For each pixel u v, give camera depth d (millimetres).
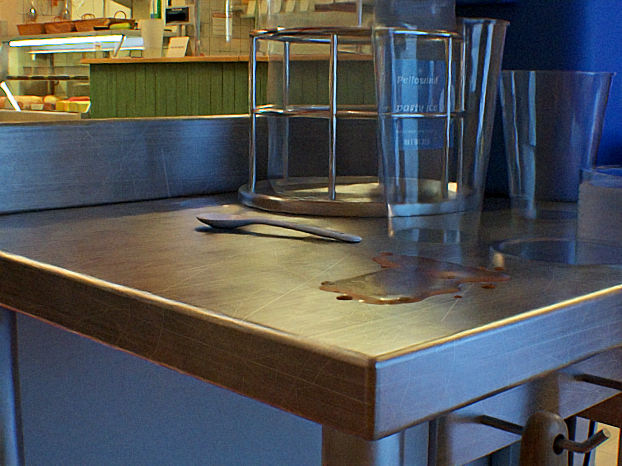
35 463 917
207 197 904
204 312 466
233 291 507
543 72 882
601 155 906
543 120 890
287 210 802
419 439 1351
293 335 424
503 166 929
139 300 503
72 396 938
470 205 836
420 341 415
